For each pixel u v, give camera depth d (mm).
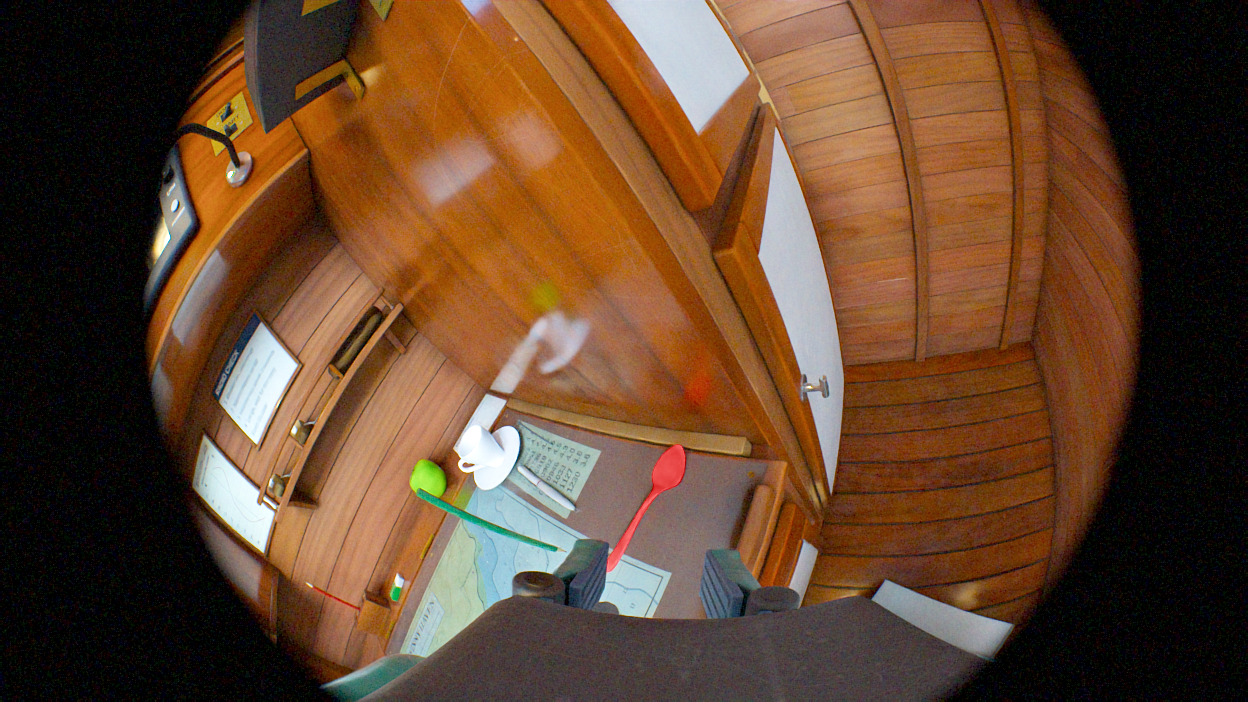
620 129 150
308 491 270
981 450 502
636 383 273
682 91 184
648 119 149
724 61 305
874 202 717
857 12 361
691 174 167
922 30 304
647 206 160
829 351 586
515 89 106
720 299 213
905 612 284
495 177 150
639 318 197
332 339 391
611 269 173
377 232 276
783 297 295
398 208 216
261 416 225
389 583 311
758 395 256
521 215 166
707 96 221
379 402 454
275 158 164
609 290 187
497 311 278
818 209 825
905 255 754
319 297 374
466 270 244
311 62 69
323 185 261
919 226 661
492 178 152
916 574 402
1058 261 307
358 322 380
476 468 406
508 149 133
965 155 458
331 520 288
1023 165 320
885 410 856
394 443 460
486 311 290
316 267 370
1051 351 364
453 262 243
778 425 299
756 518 190
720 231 220
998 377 582
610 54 125
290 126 172
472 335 372
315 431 280
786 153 503
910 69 405
